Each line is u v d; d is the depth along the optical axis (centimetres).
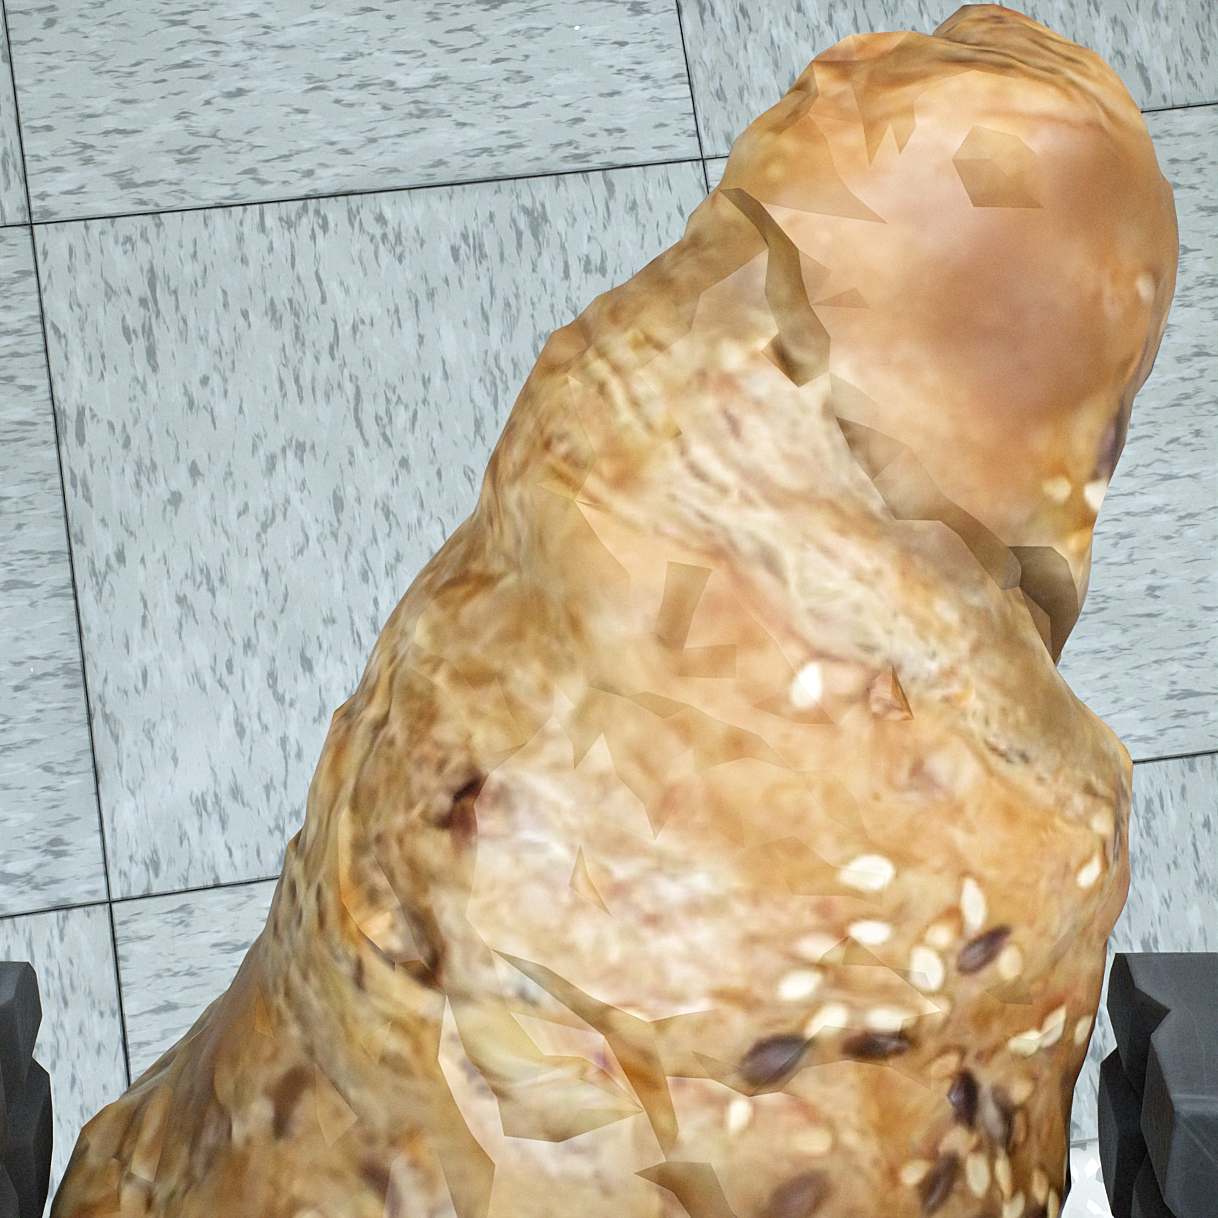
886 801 14.6
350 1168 15.1
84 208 121.7
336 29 125.0
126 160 122.5
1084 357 14.7
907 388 14.5
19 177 121.7
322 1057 15.4
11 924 114.5
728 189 15.1
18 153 121.9
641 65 126.4
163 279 121.4
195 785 116.6
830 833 14.6
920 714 14.6
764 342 14.8
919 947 14.8
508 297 123.2
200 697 117.5
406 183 123.8
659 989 14.6
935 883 14.7
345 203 123.2
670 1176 14.7
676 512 14.5
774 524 14.5
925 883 14.7
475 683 15.4
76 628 117.5
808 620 14.4
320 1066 15.4
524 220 124.1
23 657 117.0
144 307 121.1
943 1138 15.1
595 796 14.9
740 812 14.6
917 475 14.6
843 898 14.7
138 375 120.3
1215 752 122.4
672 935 14.7
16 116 122.4
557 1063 14.7
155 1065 18.0
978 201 14.5
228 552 119.0
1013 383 14.6
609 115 125.7
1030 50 14.9
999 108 14.4
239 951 115.3
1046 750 15.0
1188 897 120.7
